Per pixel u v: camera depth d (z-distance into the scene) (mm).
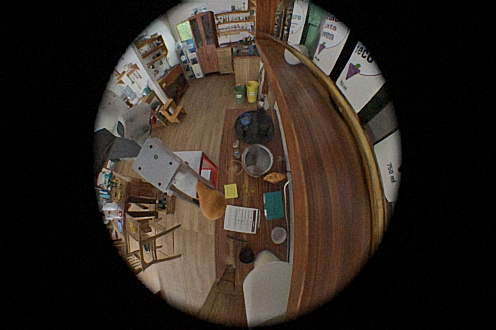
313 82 119
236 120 706
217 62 2261
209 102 2088
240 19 1315
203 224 1171
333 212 52
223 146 652
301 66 147
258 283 165
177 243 1016
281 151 630
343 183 60
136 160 110
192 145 1653
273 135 677
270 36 118
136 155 107
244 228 465
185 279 758
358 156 68
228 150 640
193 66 2263
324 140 76
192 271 847
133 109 77
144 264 346
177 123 1895
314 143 74
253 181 563
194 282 758
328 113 90
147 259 758
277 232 445
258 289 144
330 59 80
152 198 1133
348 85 58
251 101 1995
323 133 79
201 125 1820
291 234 430
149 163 127
